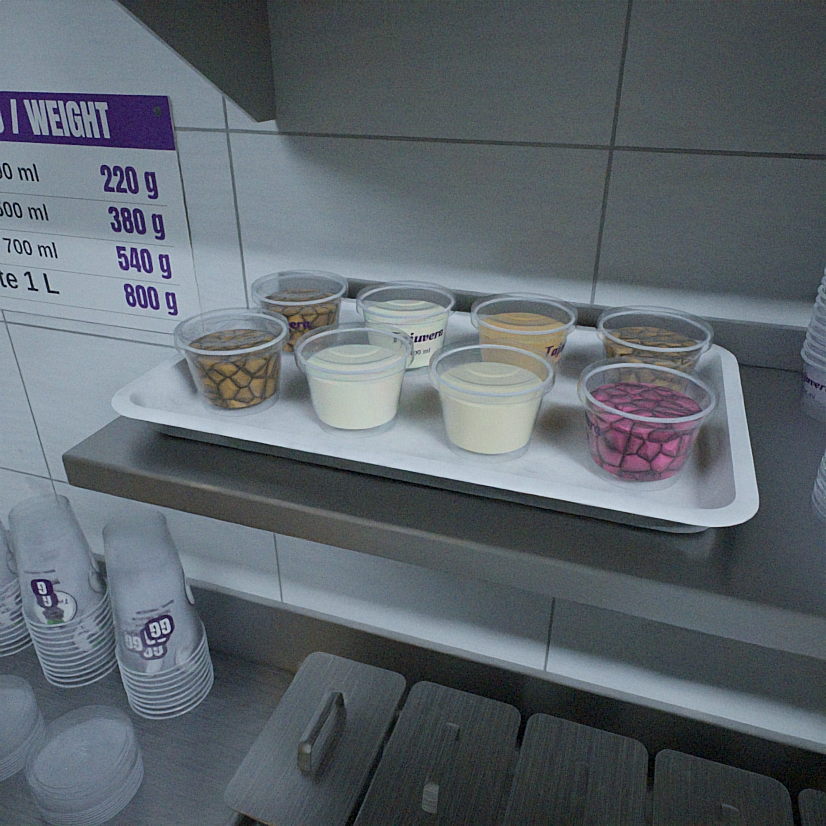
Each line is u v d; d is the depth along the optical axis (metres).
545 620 0.679
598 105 0.464
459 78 0.484
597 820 0.565
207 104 0.554
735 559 0.312
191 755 0.734
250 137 0.555
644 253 0.496
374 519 0.338
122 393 0.408
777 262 0.471
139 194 0.610
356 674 0.695
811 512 0.343
